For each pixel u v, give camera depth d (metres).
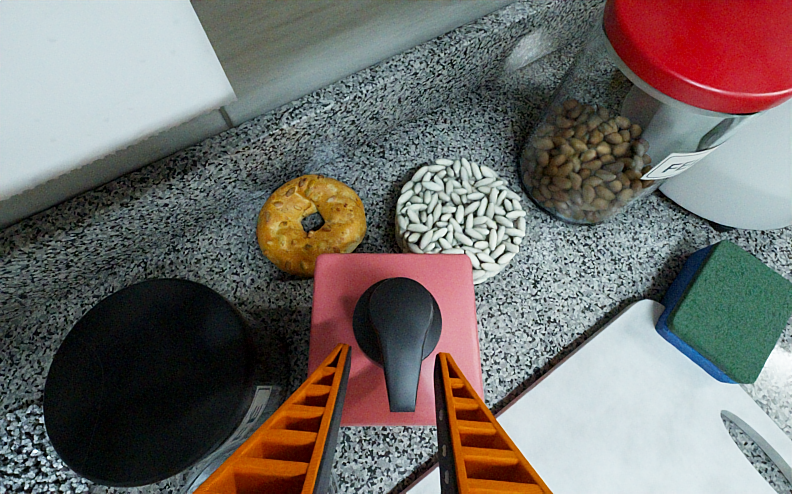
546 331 0.300
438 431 0.121
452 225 0.288
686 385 0.277
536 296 0.310
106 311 0.191
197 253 0.315
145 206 0.269
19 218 0.248
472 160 0.355
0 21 0.072
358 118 0.318
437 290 0.176
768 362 0.296
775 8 0.204
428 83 0.330
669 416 0.269
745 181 0.283
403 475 0.262
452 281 0.180
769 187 0.279
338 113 0.299
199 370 0.182
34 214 0.252
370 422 0.160
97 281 0.304
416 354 0.116
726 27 0.198
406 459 0.265
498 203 0.301
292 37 0.247
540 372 0.289
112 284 0.304
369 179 0.345
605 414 0.269
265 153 0.291
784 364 0.296
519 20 0.327
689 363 0.283
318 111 0.285
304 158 0.323
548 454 0.259
